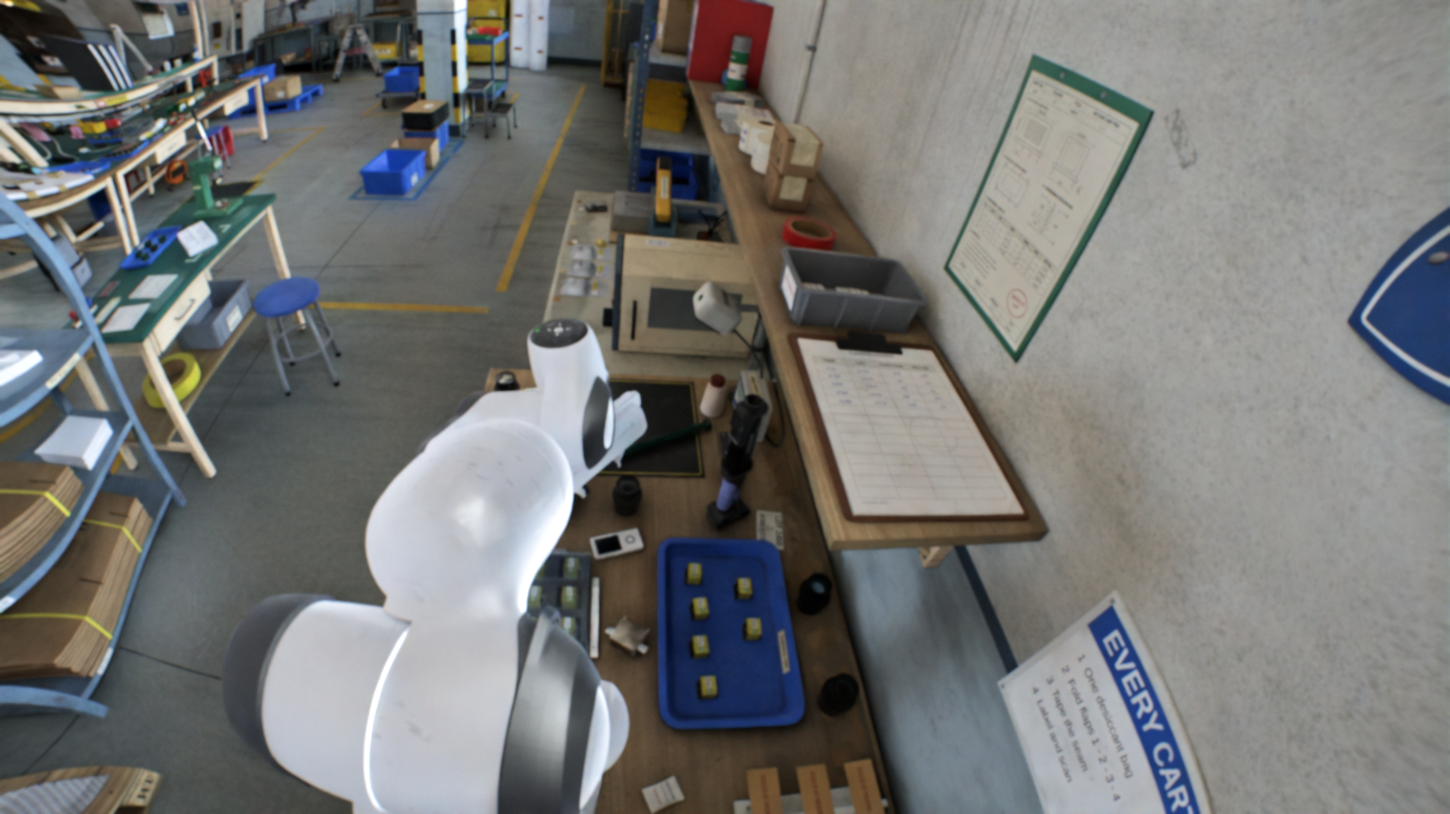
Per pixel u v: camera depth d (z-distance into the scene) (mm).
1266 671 307
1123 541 481
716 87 1939
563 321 640
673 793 781
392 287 2960
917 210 891
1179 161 411
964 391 745
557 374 601
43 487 985
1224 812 300
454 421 537
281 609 244
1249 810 277
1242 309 361
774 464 1344
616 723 530
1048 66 564
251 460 1953
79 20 5245
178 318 1533
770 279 882
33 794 864
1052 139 574
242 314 2265
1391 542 220
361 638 243
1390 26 217
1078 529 541
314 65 6700
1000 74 661
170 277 1554
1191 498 410
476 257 3322
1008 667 628
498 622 274
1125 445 487
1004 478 622
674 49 2329
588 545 1096
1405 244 209
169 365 1898
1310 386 298
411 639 251
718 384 1369
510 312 2953
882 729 922
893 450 626
